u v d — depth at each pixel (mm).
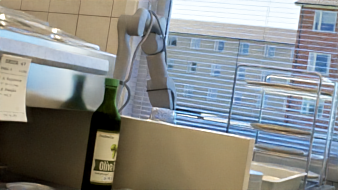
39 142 1437
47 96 1175
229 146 1218
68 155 1396
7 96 1050
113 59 1377
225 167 1220
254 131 2638
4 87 1041
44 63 1131
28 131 1454
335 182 2380
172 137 1277
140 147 1311
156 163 1291
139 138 1313
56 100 1203
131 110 2914
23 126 1462
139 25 1827
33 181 1383
